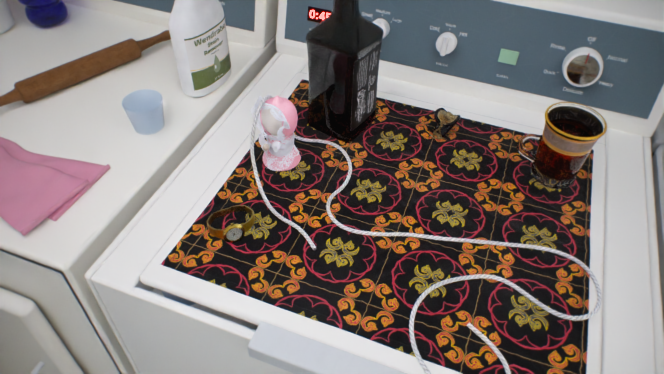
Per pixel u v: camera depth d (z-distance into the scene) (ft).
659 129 3.224
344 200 2.429
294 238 2.266
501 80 2.988
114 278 2.161
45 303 2.563
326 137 2.740
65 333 2.767
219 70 3.039
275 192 2.454
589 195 2.490
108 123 2.856
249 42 3.429
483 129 2.817
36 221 2.304
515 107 3.045
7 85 3.077
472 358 1.899
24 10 3.704
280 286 2.094
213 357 2.249
